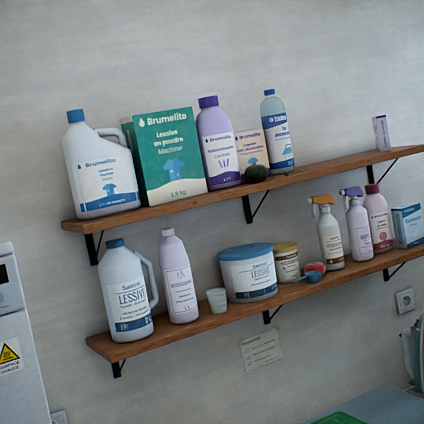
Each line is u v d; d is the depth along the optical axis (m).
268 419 2.123
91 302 1.833
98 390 1.847
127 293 1.685
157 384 1.933
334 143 2.229
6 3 1.708
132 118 1.713
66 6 1.783
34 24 1.743
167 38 1.927
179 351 1.966
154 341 1.688
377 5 2.309
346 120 2.252
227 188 1.858
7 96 1.714
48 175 1.769
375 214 2.161
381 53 2.322
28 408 1.143
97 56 1.827
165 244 1.763
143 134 1.729
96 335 1.826
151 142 1.742
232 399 2.057
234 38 2.035
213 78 2.003
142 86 1.893
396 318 2.380
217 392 2.030
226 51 2.023
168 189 1.770
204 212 1.997
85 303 1.824
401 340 2.393
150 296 1.917
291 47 2.138
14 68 1.721
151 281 1.778
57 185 1.781
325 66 2.205
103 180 1.680
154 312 1.924
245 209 2.061
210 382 2.018
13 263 1.122
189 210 1.973
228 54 2.026
